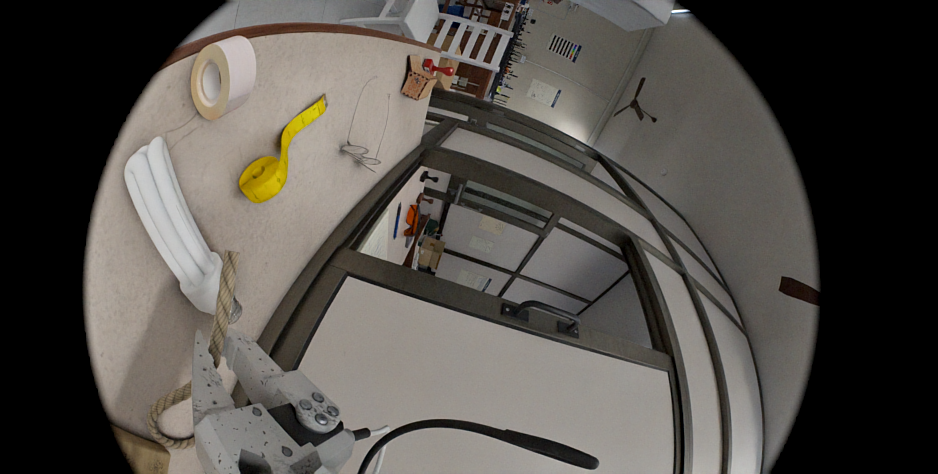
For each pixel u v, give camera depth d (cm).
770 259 62.7
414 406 24.0
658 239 85.6
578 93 350.0
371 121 29.9
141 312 5.7
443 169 65.0
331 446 7.9
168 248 6.5
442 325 30.9
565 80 335.6
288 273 25.3
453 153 62.4
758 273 77.5
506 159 77.4
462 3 145.3
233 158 11.0
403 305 31.2
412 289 32.4
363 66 19.6
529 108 414.7
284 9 27.9
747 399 42.4
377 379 24.7
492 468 21.5
